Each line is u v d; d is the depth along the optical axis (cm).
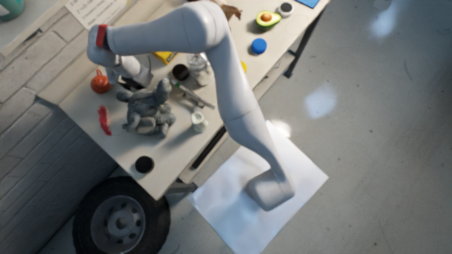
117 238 155.6
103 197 157.2
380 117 181.8
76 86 98.1
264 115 186.0
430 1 205.4
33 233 147.7
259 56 98.7
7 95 79.8
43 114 96.3
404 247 159.1
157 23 44.3
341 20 204.3
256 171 88.3
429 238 159.9
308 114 184.7
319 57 196.4
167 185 87.2
